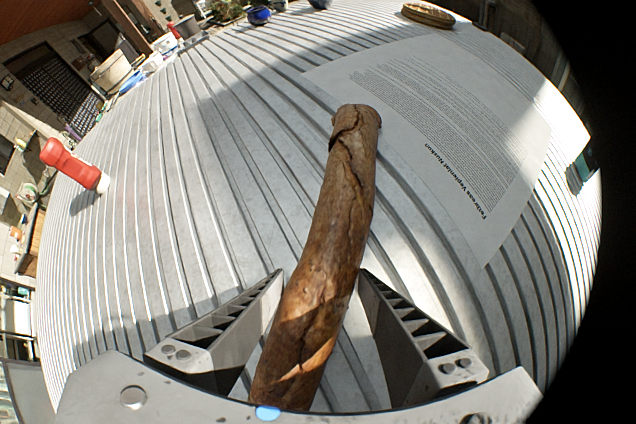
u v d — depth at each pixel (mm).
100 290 252
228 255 213
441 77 199
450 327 101
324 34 348
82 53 2958
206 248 218
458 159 153
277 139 248
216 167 264
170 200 270
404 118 198
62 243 372
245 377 152
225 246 219
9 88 942
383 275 147
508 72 136
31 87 1413
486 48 179
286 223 211
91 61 3174
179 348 51
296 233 191
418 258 149
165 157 319
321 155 217
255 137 263
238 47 455
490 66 163
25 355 1276
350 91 244
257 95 318
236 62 396
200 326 67
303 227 191
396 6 362
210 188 268
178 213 254
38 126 1542
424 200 156
